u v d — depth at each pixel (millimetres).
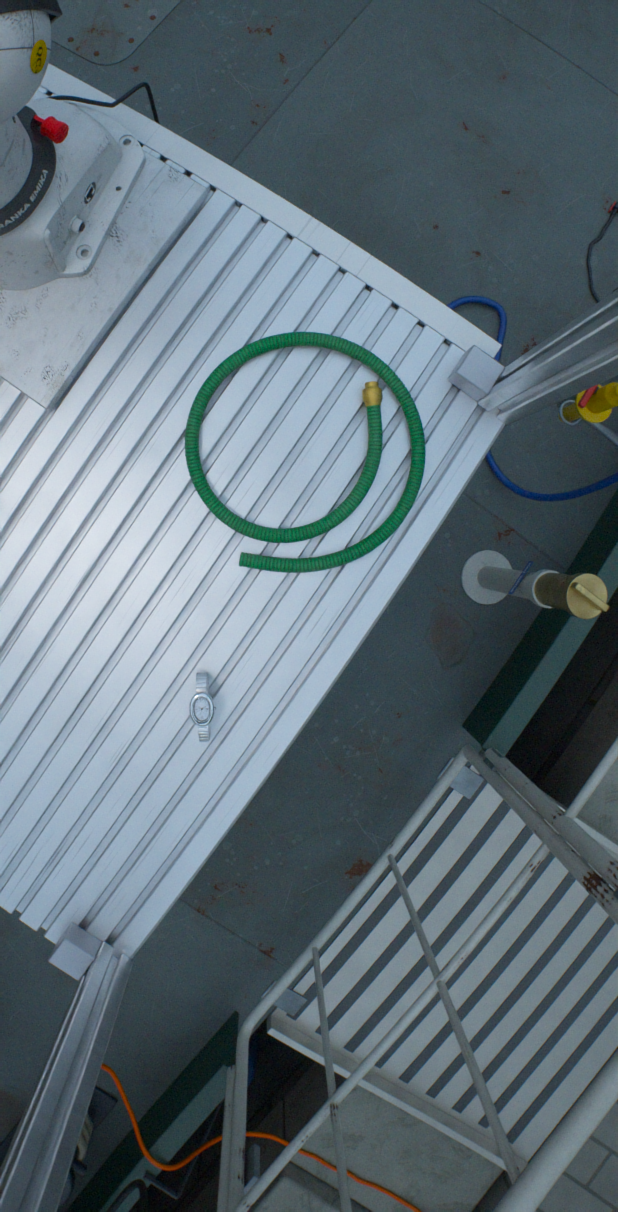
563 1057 1520
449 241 1617
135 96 1638
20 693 704
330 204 1622
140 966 1534
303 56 1643
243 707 715
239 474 726
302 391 719
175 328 722
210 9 1651
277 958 1535
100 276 708
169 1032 1525
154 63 1642
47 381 703
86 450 716
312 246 729
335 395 730
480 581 1547
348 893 1543
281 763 1559
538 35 1647
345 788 1556
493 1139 1509
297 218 731
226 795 699
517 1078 1514
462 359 695
